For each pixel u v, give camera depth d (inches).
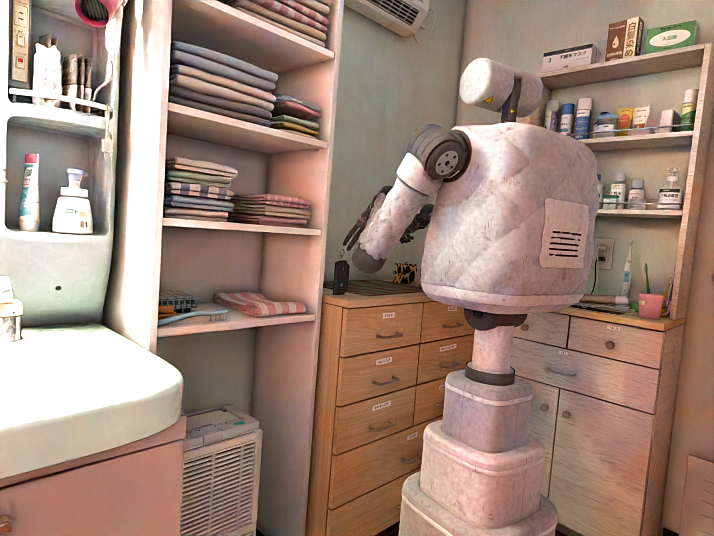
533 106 50.35
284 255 66.36
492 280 41.41
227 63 50.08
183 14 50.01
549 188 42.08
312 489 63.77
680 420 73.36
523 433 48.81
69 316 50.56
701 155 68.06
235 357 69.26
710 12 71.02
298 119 57.40
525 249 40.87
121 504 34.02
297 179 64.37
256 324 55.28
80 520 32.20
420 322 70.48
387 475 68.72
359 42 79.82
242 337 69.74
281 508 66.60
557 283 44.26
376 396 65.63
